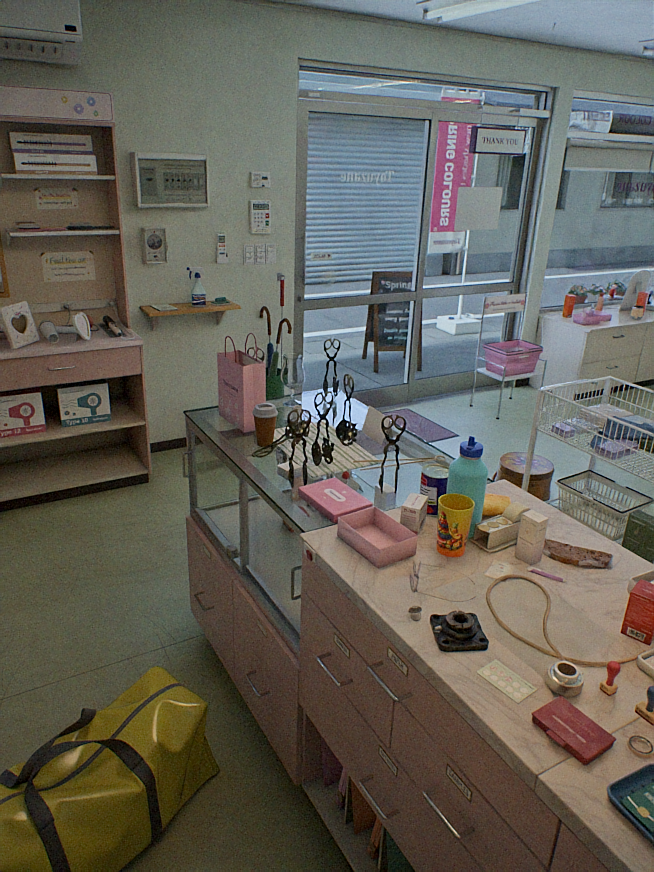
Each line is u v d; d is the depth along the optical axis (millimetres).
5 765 2039
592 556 1517
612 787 959
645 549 2830
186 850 1812
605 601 1385
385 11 3732
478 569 1478
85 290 3609
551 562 1513
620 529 3039
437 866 1289
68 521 3369
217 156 3725
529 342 5019
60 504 3525
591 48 4687
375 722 1415
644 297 5459
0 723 2186
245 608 2033
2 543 3164
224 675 2420
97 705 2270
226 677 2411
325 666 1509
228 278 4010
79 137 3268
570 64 4716
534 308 5398
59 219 3424
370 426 2151
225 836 1853
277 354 4044
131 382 3726
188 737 1828
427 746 1248
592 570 1489
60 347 3221
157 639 2584
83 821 1609
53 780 1691
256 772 2047
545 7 3491
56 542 3188
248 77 3658
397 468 1766
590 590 1419
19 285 3439
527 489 3263
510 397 5320
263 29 3609
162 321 3901
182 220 3753
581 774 992
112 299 3678
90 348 3290
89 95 3086
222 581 2192
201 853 1806
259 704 2069
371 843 1688
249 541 2281
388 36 3974
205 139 3661
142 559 3081
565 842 962
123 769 1720
